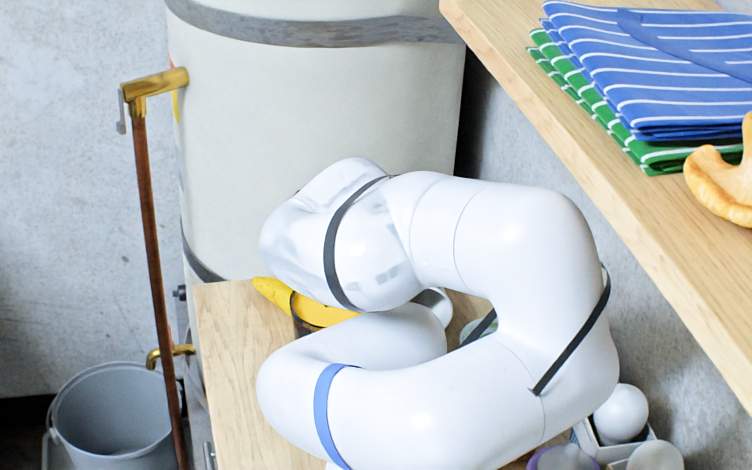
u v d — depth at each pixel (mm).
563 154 577
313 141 1257
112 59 1644
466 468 526
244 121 1257
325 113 1233
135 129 1279
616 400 912
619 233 513
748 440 835
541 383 542
